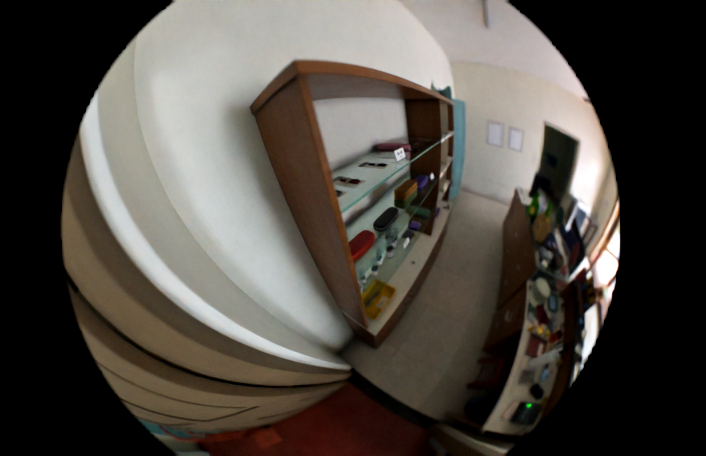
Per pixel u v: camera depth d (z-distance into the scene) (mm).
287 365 337
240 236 401
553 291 418
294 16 184
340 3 205
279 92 202
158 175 185
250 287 466
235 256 403
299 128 230
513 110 1174
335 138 515
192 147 231
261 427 533
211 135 255
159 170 184
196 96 179
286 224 505
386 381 996
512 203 1549
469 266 1701
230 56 175
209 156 273
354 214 734
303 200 379
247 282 454
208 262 308
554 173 1644
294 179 350
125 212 65
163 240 144
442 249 2065
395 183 934
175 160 209
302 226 497
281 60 272
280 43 234
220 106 238
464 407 469
